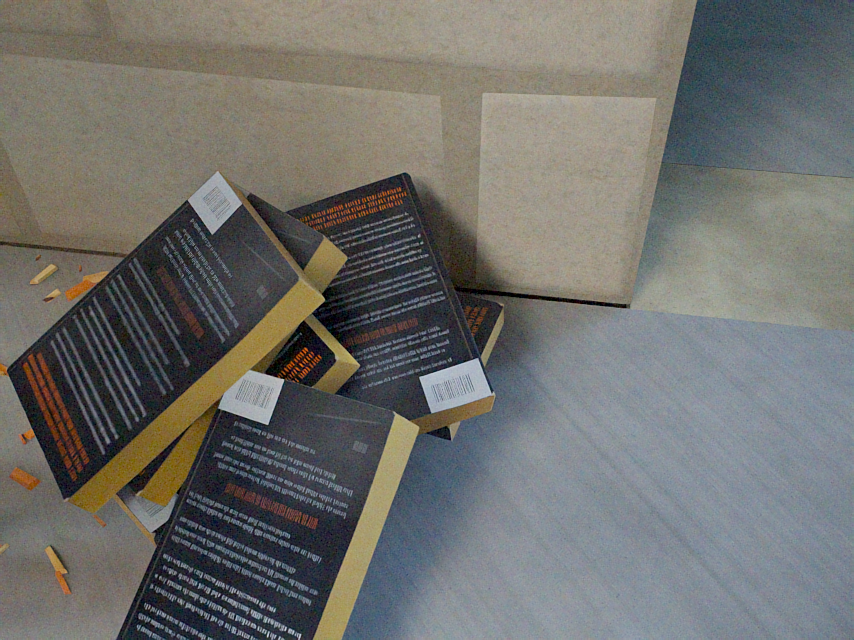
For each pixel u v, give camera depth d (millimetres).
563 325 646
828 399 592
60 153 642
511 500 539
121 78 585
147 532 488
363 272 540
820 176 772
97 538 524
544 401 595
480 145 578
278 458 440
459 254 652
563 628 480
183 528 446
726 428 576
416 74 547
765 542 516
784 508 532
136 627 434
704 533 521
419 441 572
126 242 702
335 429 432
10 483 553
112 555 516
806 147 804
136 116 606
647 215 597
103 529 529
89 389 483
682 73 902
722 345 629
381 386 498
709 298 664
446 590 497
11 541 524
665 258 697
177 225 505
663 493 541
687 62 918
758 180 769
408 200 565
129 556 515
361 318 524
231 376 465
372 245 550
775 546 514
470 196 610
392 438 420
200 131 606
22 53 585
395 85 555
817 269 685
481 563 509
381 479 419
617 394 598
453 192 610
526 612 487
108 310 501
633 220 601
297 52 547
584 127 553
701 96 870
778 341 631
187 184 644
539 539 519
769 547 513
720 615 484
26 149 645
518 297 698
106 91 595
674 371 612
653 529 523
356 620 485
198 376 456
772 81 888
